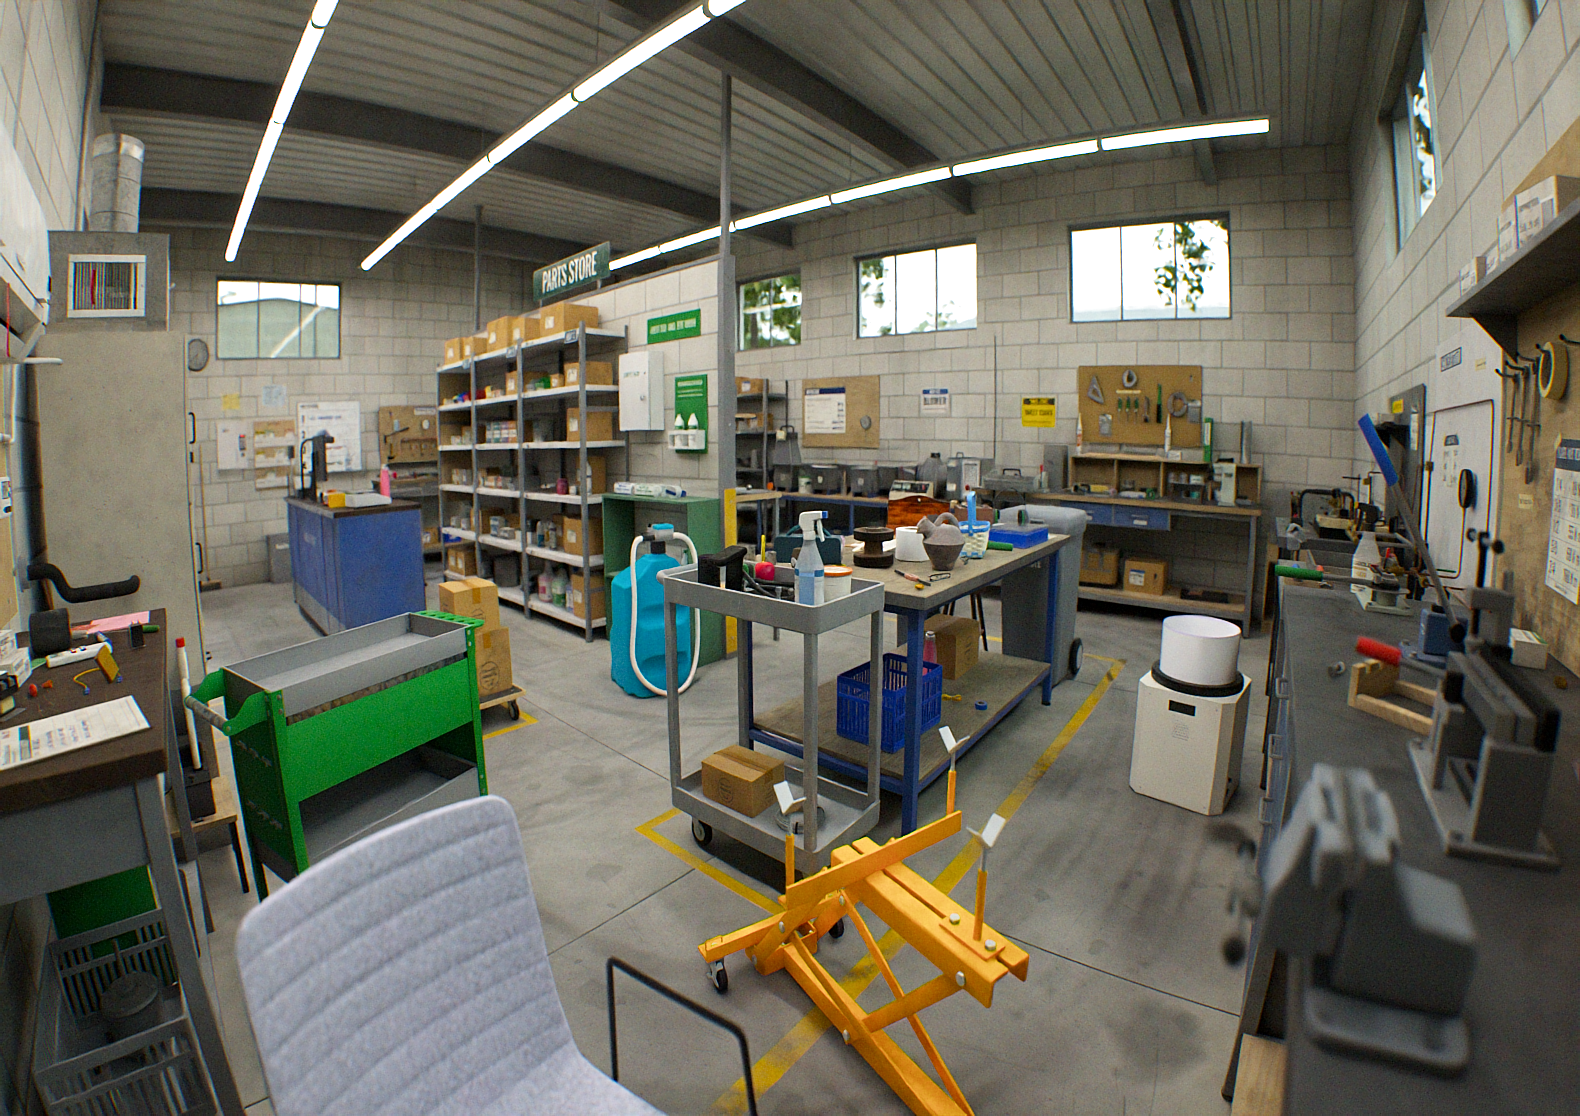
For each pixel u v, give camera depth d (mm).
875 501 6974
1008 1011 1634
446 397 6710
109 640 1181
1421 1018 334
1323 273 4614
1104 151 5451
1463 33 1420
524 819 2560
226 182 4876
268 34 3072
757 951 1758
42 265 932
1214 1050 1385
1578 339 884
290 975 615
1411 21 2118
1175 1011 1537
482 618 3380
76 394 1586
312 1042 624
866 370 7725
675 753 2416
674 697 2398
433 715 1831
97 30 2134
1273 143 4664
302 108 3841
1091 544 5966
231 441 6219
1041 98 4644
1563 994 307
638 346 4972
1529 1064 273
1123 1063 1411
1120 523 5345
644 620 3873
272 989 588
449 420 6759
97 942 976
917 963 1845
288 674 1637
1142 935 1851
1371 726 831
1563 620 942
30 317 927
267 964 588
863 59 4289
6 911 879
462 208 6775
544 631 5198
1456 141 1653
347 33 3308
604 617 5101
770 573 2520
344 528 3992
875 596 2214
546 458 5968
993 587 6735
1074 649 4114
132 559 1784
